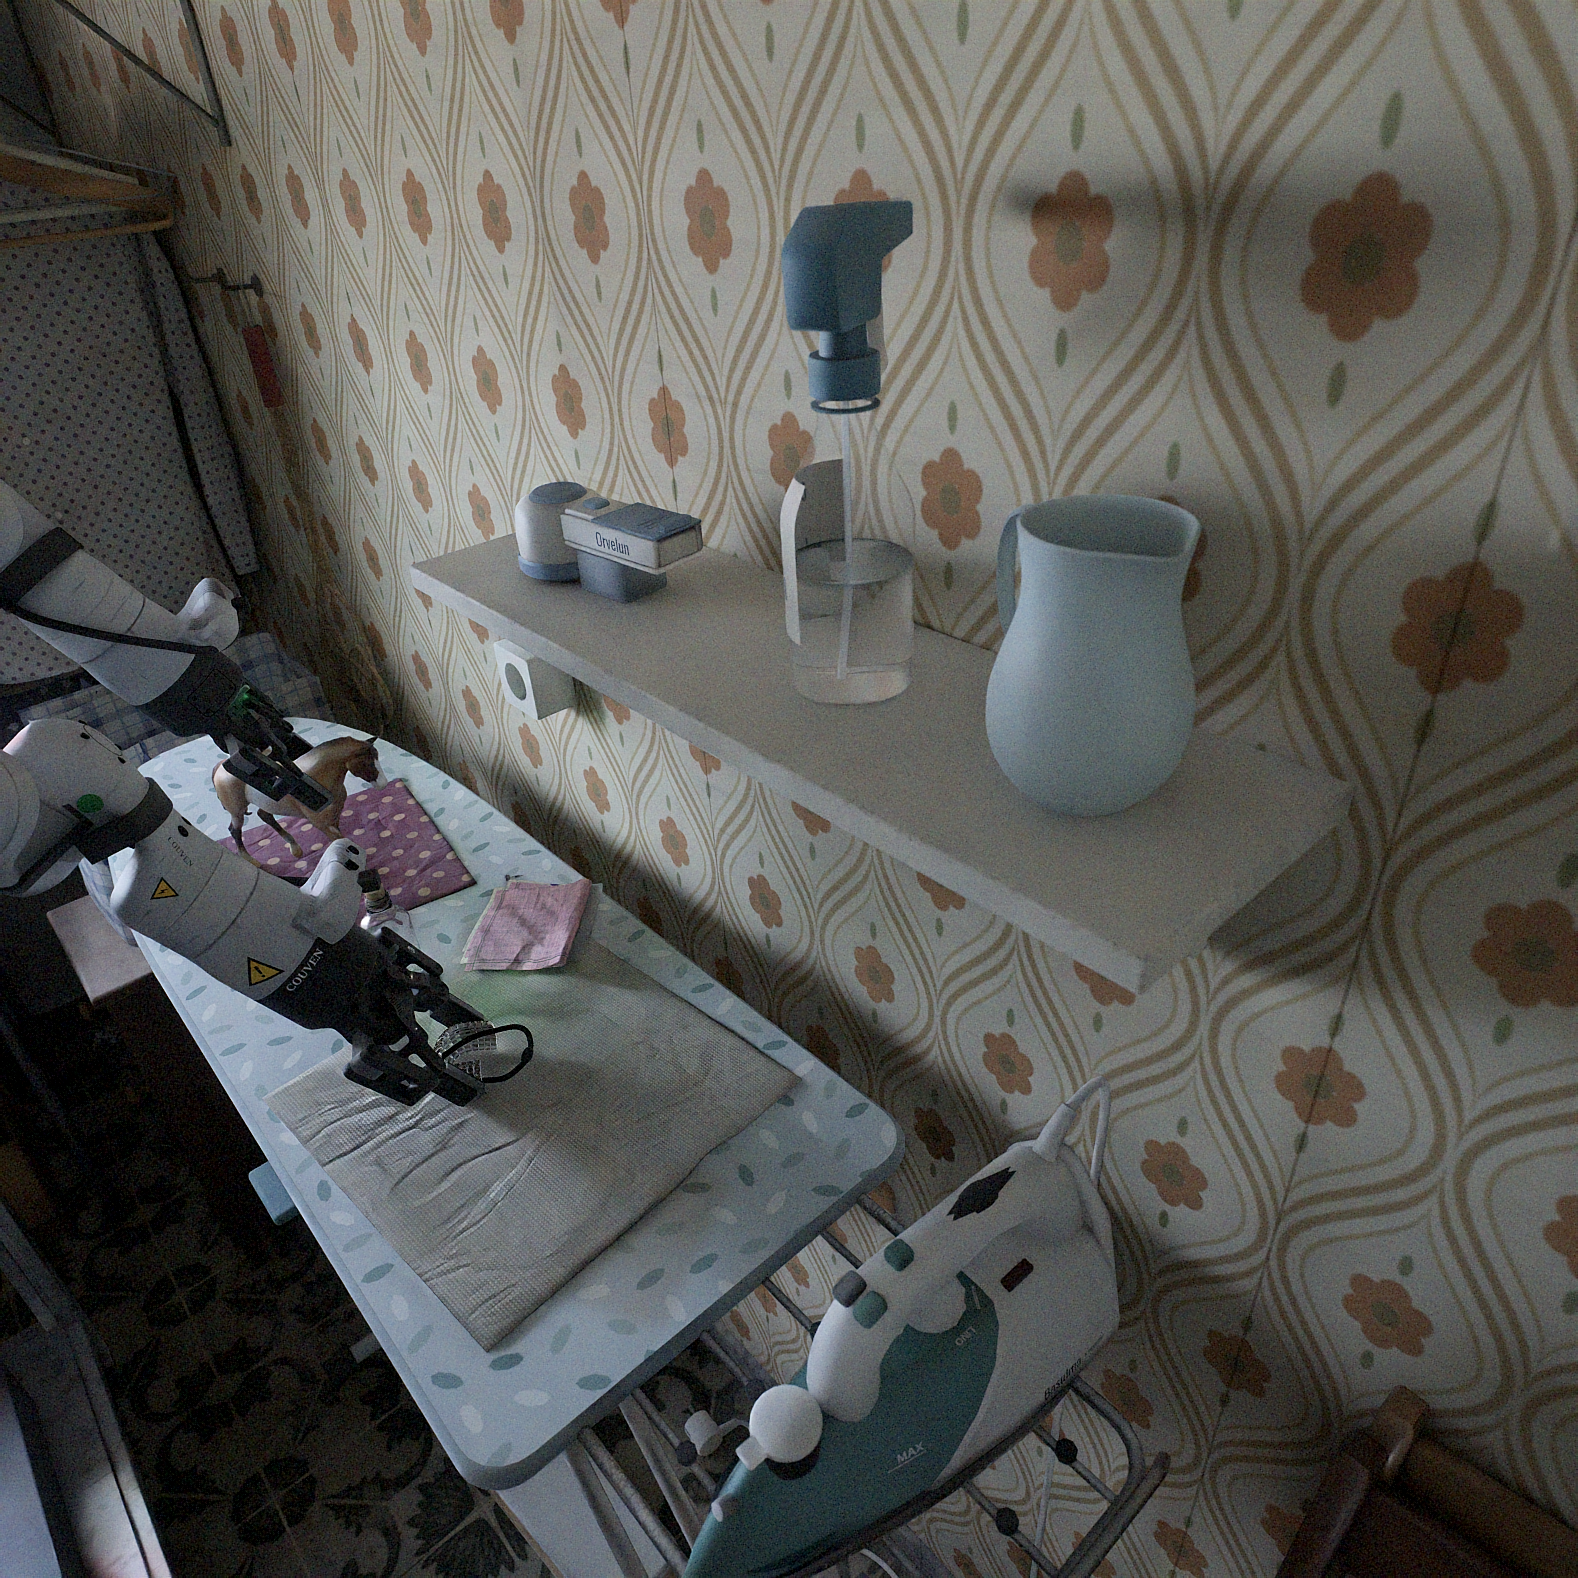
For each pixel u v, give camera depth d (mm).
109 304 1410
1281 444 464
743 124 618
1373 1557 605
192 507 1563
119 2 1252
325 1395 1555
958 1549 1216
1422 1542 585
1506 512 411
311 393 1290
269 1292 1697
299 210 1111
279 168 1107
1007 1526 559
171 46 1190
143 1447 1509
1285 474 468
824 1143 758
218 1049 869
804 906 911
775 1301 1337
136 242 1415
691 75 633
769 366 682
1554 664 420
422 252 955
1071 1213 600
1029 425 555
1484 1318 564
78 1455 1358
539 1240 705
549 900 979
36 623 780
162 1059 1486
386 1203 735
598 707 1051
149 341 1454
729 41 602
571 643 677
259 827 1135
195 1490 1458
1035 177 499
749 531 764
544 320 852
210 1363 1606
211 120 1158
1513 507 409
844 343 502
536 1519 1297
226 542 1614
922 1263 535
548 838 1289
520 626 705
